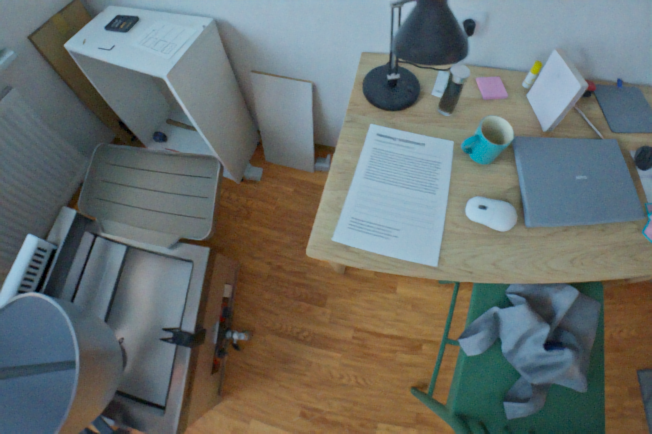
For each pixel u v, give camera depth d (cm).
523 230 45.7
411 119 70.6
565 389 32.2
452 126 68.0
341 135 68.2
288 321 81.1
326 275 95.8
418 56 43.2
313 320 81.5
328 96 113.3
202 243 104.6
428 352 68.9
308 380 63.5
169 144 137.7
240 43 105.9
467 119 69.1
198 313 58.9
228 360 67.7
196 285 64.0
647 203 42.2
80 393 22.6
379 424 50.7
